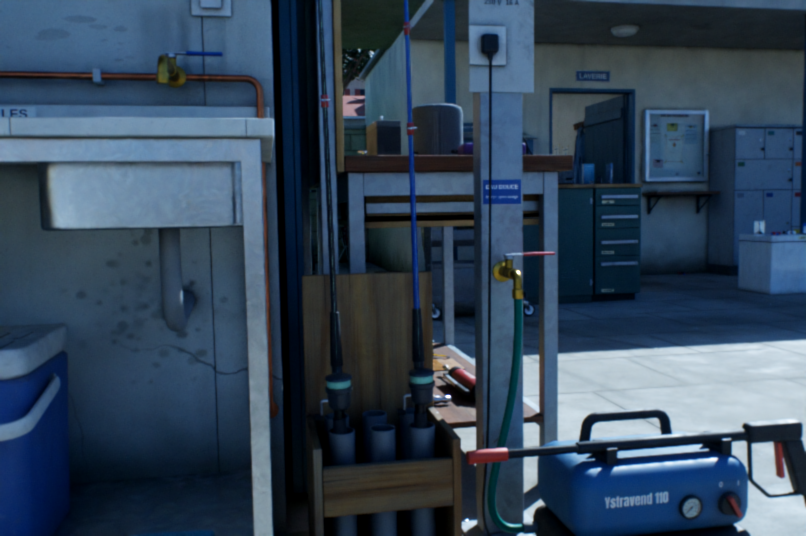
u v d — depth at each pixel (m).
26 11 1.533
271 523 1.135
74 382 1.606
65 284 1.587
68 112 1.542
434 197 1.906
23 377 1.192
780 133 7.731
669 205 8.055
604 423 2.542
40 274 1.576
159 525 1.368
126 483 1.586
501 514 1.679
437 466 1.452
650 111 7.854
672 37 7.507
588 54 7.749
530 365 3.505
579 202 5.718
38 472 1.243
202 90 1.611
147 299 1.622
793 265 6.112
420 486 1.449
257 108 1.602
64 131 1.009
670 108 7.971
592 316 5.053
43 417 1.271
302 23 2.834
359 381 1.657
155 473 1.653
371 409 1.667
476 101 1.623
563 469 1.461
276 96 2.382
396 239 8.577
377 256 10.092
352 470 1.420
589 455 1.487
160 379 1.640
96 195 1.098
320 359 1.636
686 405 2.754
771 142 7.719
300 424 1.889
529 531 1.574
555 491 1.483
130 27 1.573
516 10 1.591
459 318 5.066
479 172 1.617
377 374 1.663
